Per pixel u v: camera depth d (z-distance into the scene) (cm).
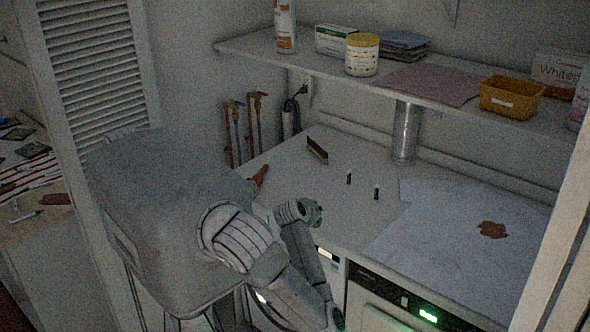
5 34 221.9
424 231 151.8
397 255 142.0
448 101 129.0
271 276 87.5
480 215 158.6
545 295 45.8
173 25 167.4
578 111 110.5
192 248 88.6
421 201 166.7
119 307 177.1
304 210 116.2
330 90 214.0
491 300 125.0
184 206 87.6
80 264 184.9
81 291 189.6
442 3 149.5
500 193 170.8
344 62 161.4
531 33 144.8
